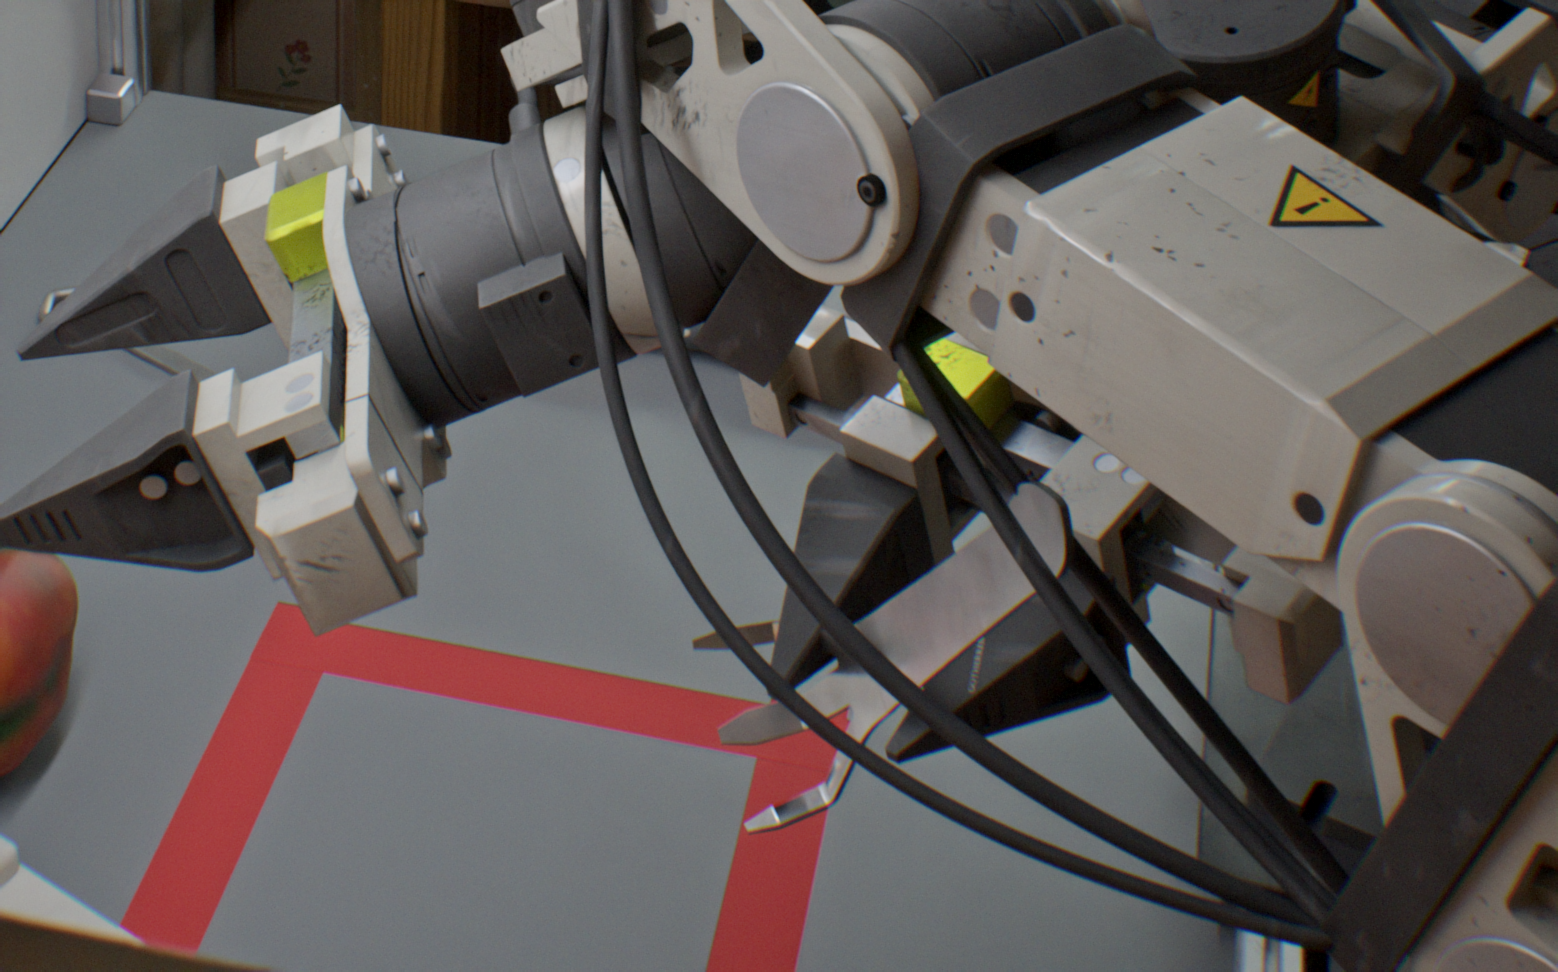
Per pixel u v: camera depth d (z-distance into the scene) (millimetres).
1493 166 750
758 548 1136
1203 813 978
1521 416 495
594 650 1080
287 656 1071
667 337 560
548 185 630
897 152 544
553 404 1215
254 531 607
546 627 1090
